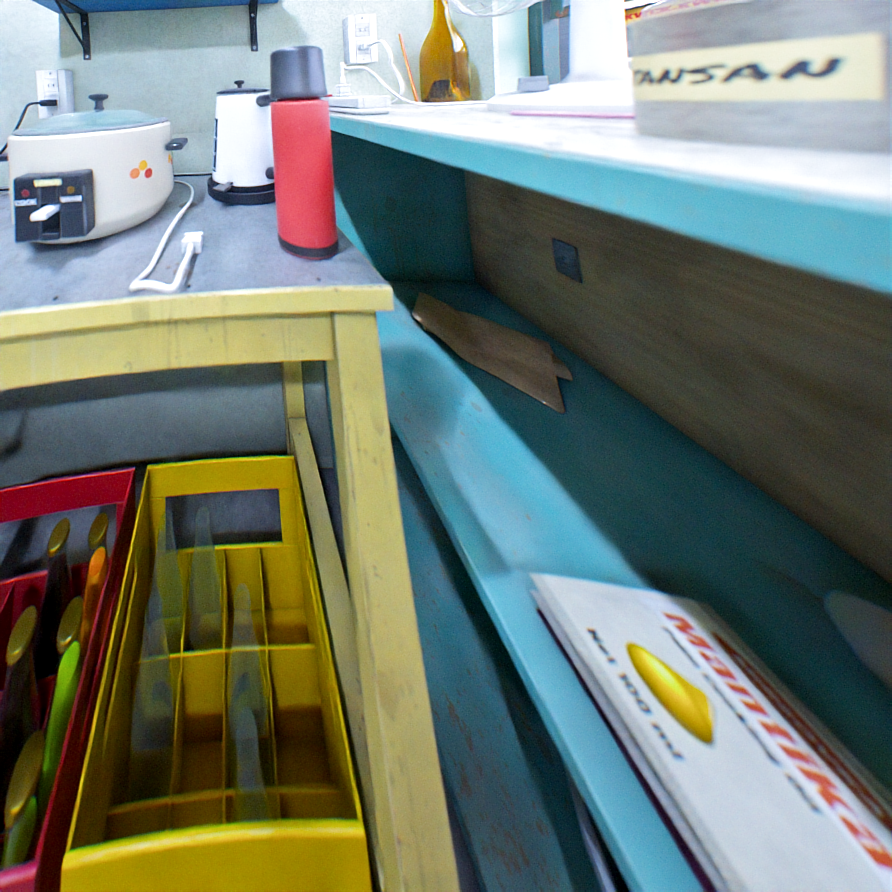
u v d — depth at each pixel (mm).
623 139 192
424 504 612
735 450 408
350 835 346
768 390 379
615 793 255
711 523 368
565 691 279
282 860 345
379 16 726
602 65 353
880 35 152
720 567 343
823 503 370
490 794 428
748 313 379
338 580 487
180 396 731
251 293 277
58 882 383
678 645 279
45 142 364
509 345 522
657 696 262
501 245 630
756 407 388
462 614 516
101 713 401
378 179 703
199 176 684
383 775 303
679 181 132
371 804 381
